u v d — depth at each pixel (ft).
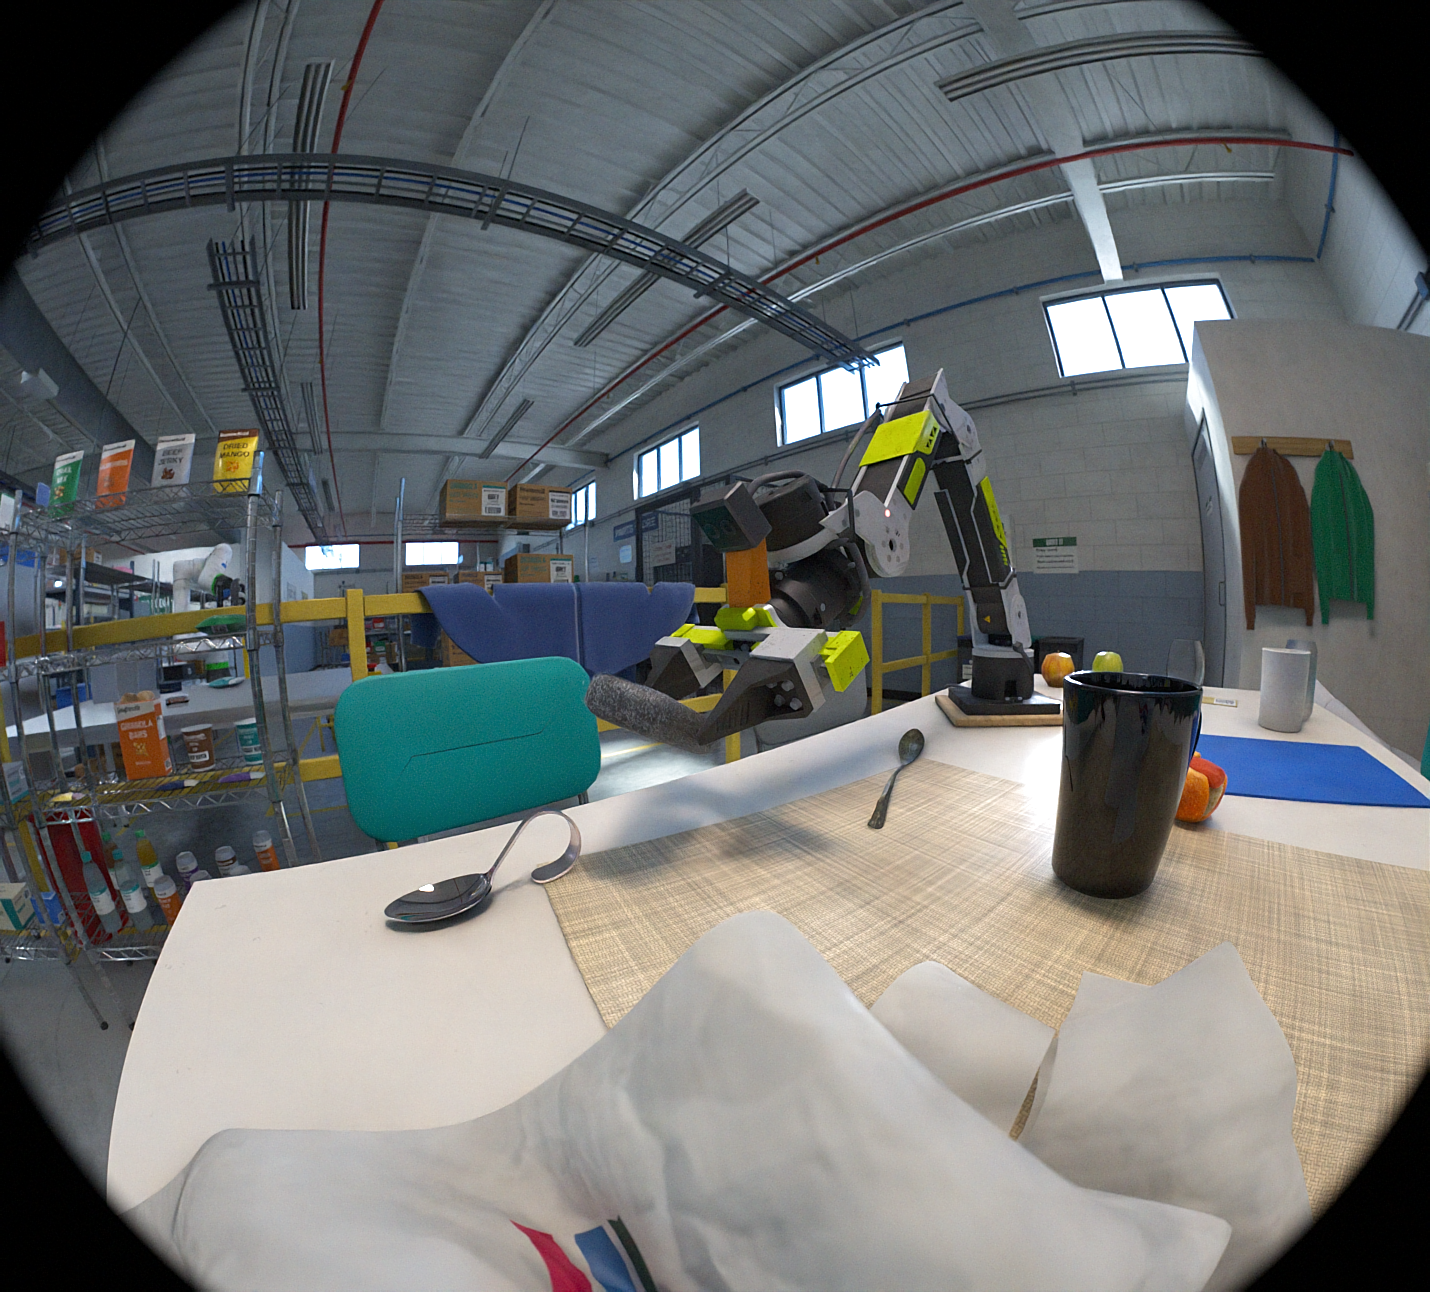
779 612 1.099
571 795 2.398
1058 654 2.618
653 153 7.481
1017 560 11.487
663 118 6.256
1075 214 7.141
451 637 4.107
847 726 2.021
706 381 20.269
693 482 21.486
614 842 1.017
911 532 13.919
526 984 0.545
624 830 1.081
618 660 5.462
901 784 1.282
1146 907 0.533
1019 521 11.276
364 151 4.680
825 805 1.179
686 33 3.704
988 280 10.169
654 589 5.746
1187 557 7.834
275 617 2.935
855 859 0.891
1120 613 9.429
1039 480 10.629
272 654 20.644
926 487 13.302
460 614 4.171
